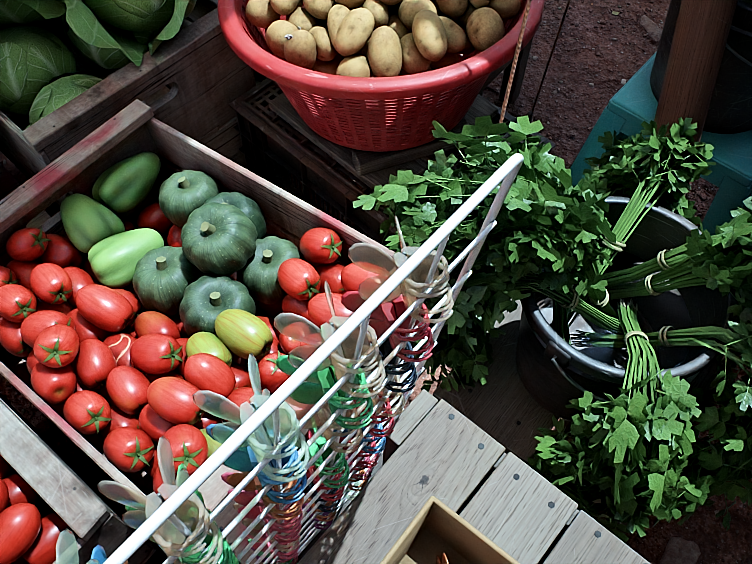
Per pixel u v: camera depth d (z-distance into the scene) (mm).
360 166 1264
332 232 1036
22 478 893
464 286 733
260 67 1077
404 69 1107
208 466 241
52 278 1042
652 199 900
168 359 947
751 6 938
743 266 677
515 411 926
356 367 319
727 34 925
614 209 846
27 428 891
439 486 631
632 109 1181
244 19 1203
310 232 1046
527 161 806
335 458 527
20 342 1041
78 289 1088
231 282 1018
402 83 1028
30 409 1398
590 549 605
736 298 740
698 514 1303
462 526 535
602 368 729
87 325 1034
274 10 1166
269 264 1053
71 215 1148
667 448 655
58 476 849
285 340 961
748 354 703
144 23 1259
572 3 2013
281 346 971
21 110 1396
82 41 1438
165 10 1256
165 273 1048
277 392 255
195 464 806
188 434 815
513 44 1076
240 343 936
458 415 665
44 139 1178
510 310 745
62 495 838
